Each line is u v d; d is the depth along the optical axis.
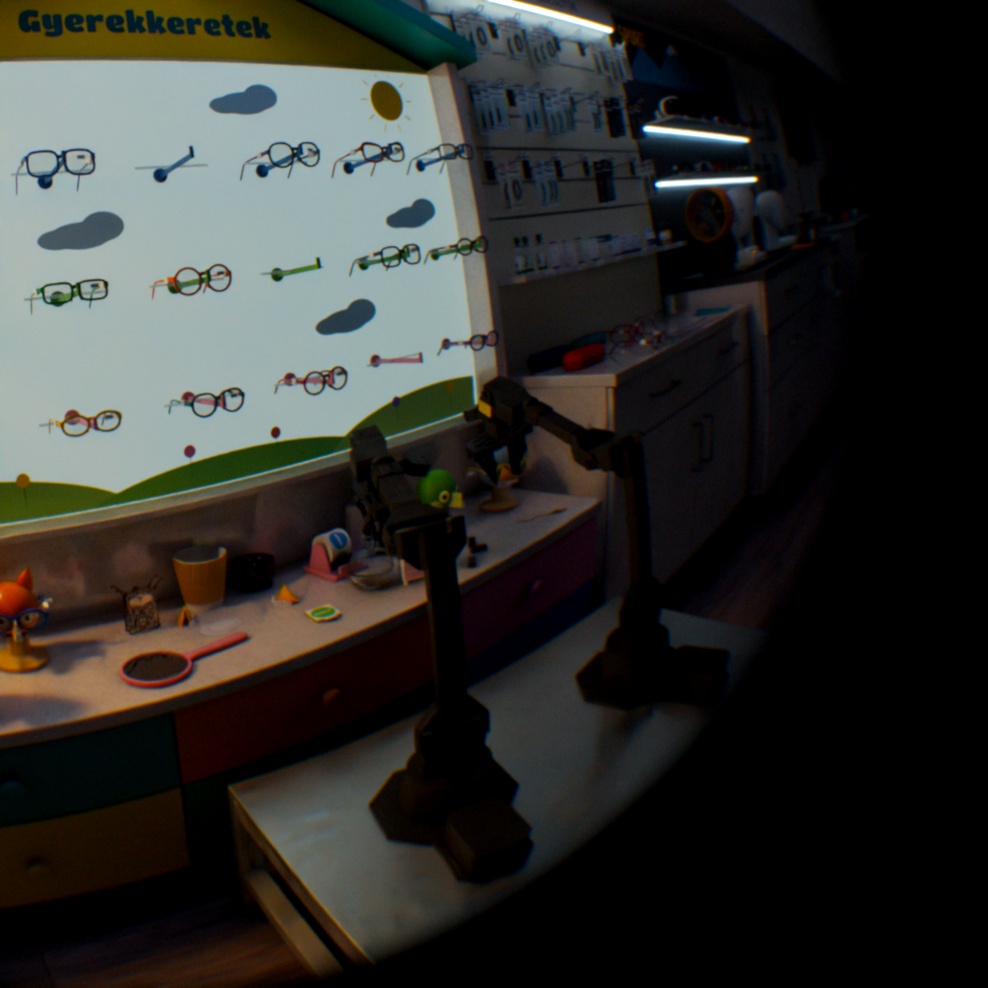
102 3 1.418
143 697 0.859
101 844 0.781
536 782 0.582
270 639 0.998
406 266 1.549
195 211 1.398
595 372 1.334
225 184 1.428
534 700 0.790
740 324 1.579
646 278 1.971
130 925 0.715
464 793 0.570
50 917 0.743
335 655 0.953
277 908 0.623
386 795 0.671
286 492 1.369
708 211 1.837
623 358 1.399
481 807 0.536
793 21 2.685
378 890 0.479
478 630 1.053
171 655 0.976
